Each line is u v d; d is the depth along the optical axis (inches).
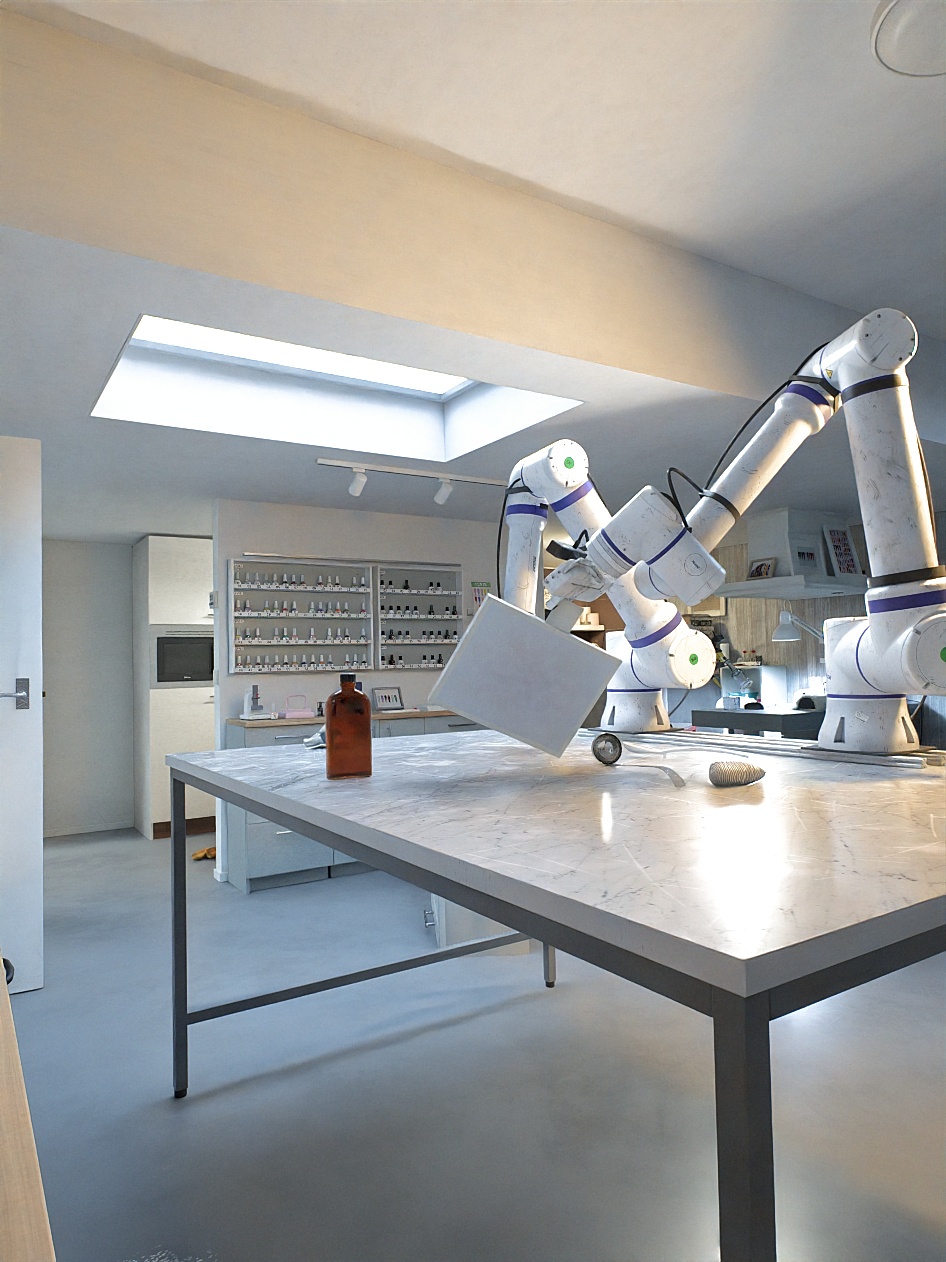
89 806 226.85
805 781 59.10
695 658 85.38
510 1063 91.11
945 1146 74.12
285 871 164.42
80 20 67.96
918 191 95.76
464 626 205.64
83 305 80.75
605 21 69.25
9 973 50.53
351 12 67.72
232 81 75.41
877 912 28.85
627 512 61.55
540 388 108.23
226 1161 74.15
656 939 27.57
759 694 255.00
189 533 218.84
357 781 63.87
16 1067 30.51
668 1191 68.68
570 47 72.10
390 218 84.98
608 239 101.25
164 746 215.50
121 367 118.23
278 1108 82.85
